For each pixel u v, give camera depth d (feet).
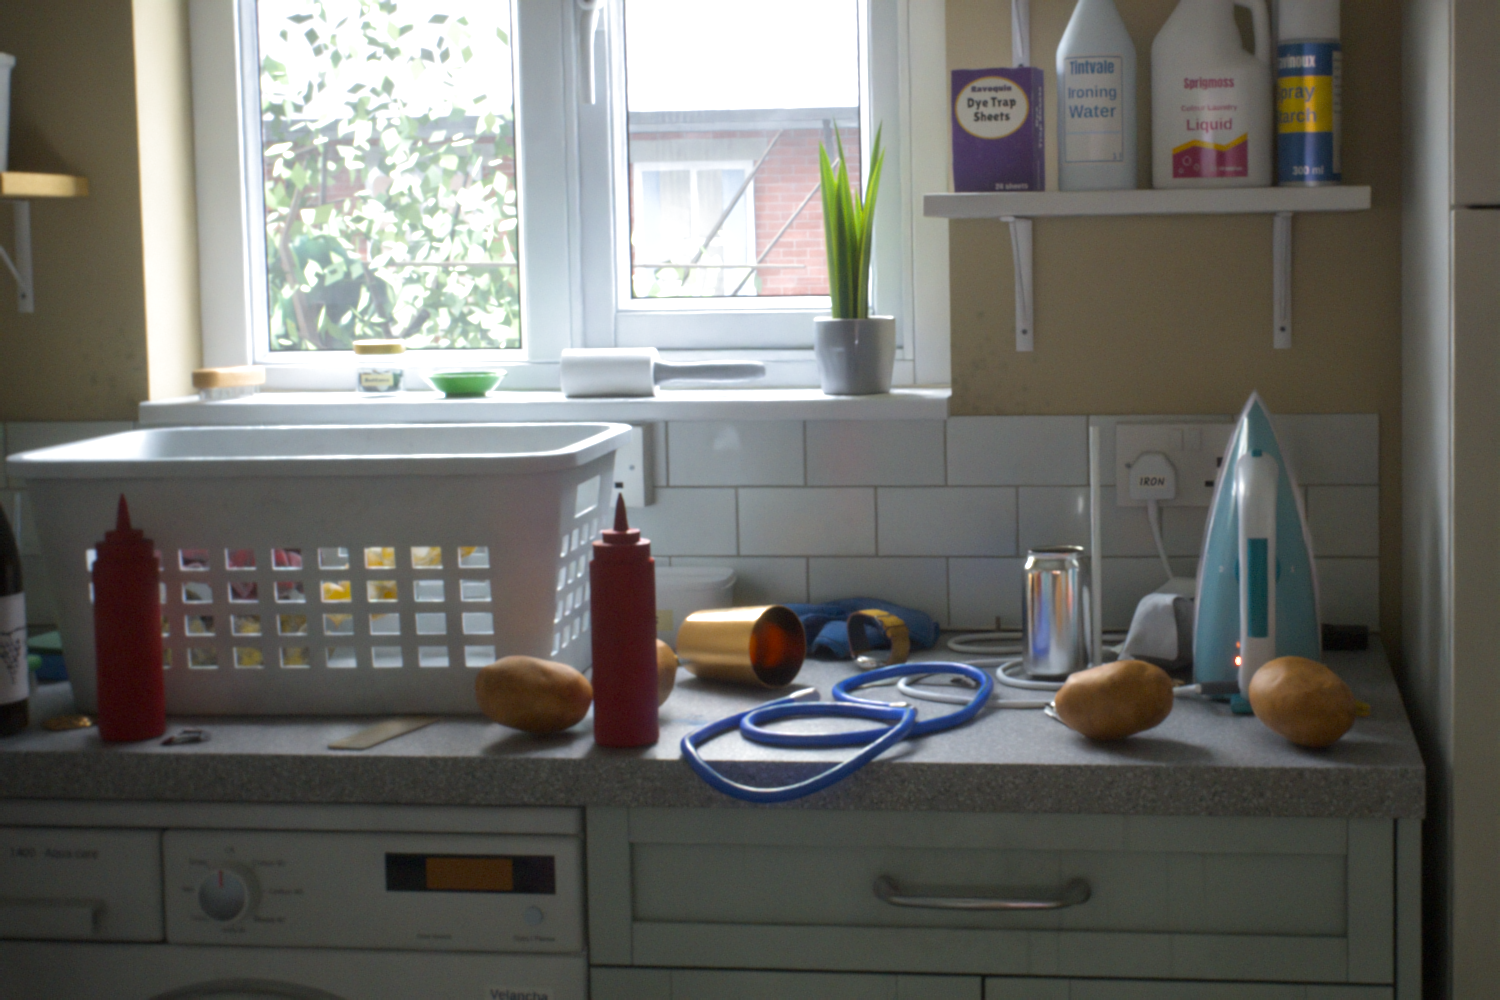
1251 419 6.762
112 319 8.367
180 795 6.295
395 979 6.458
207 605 6.713
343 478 6.616
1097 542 7.044
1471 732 6.024
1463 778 6.036
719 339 8.582
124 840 6.506
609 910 6.306
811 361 8.496
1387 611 7.876
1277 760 5.984
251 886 6.423
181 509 6.660
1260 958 6.092
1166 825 6.095
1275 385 7.863
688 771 6.110
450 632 6.690
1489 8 5.874
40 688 7.255
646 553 6.265
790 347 8.554
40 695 7.139
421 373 8.682
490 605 6.669
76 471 6.609
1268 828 6.062
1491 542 5.979
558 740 6.367
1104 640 7.797
